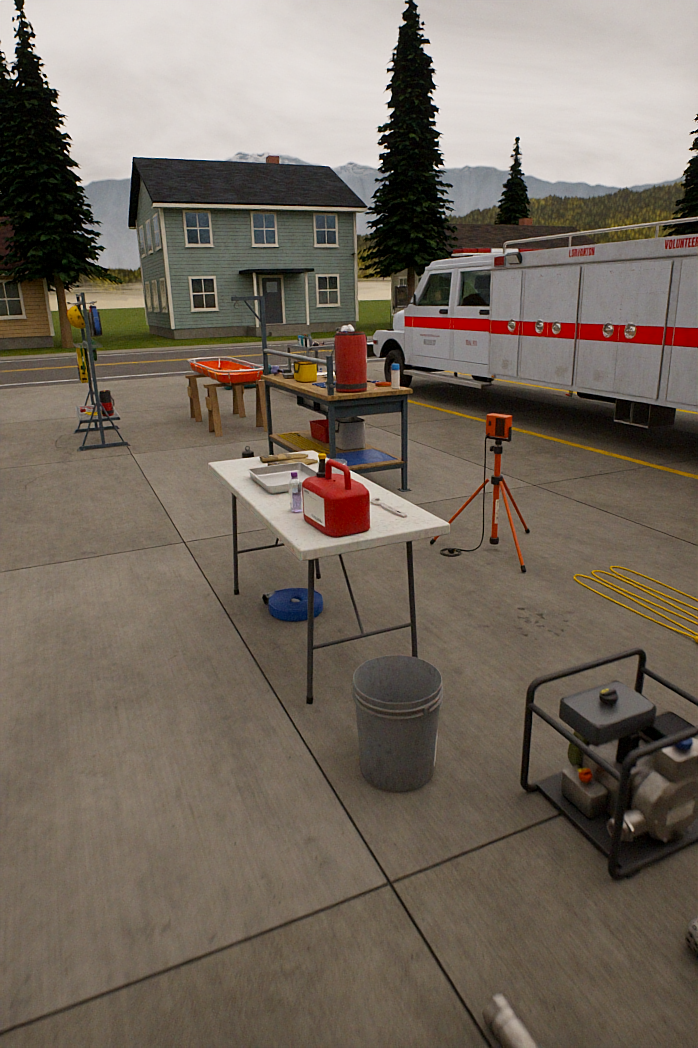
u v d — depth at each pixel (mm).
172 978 1620
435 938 1708
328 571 4041
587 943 1679
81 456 7280
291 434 6801
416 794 2212
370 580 3896
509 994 1561
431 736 2199
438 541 4480
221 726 2596
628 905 1781
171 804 2195
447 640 3197
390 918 1768
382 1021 1510
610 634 3206
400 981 1600
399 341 11165
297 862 1955
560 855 1951
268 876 1909
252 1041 1474
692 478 5796
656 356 6193
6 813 2169
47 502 5613
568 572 3928
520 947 1676
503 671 2920
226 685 2873
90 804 2202
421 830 2061
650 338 6223
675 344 5981
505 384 12045
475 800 2178
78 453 7432
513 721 2576
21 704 2769
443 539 4514
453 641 3186
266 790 2249
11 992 1591
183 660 3082
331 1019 1517
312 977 1616
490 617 3411
